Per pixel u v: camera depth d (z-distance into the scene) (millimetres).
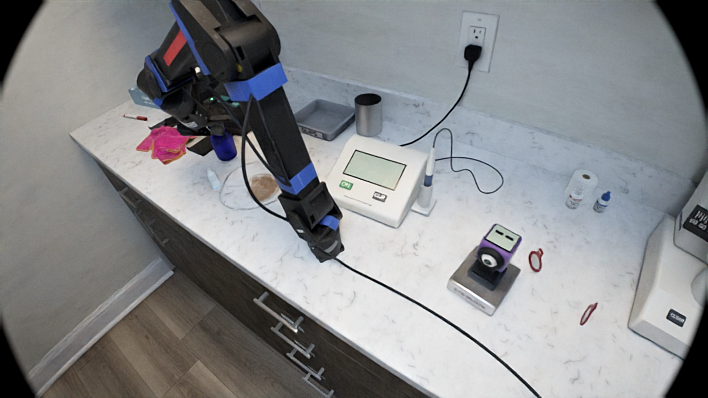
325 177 765
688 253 448
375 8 751
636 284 502
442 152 802
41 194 1050
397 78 842
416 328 490
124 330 1456
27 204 1015
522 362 439
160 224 1032
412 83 826
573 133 660
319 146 859
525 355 445
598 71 558
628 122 576
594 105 600
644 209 620
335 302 532
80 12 934
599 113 603
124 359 1351
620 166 618
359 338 486
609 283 511
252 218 684
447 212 657
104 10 999
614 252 554
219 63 370
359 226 647
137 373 1305
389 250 599
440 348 466
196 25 350
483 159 772
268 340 1205
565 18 538
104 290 1403
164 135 896
